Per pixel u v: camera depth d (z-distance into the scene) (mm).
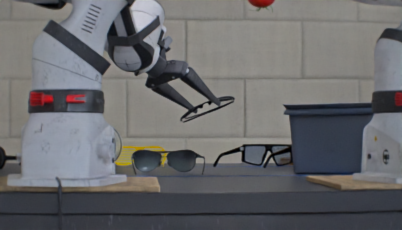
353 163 1814
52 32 1395
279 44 3232
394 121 1413
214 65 3214
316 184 1491
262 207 1306
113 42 1963
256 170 2073
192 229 1309
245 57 3222
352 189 1328
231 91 3217
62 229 1296
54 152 1314
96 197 1290
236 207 1303
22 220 1292
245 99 3223
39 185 1289
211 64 3213
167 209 1297
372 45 3257
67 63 1391
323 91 3241
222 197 1302
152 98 3197
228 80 3218
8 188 1293
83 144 1327
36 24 3172
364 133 1477
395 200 1320
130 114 3190
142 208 1294
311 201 1311
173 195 1298
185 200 1299
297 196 1310
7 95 3162
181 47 3207
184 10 3210
